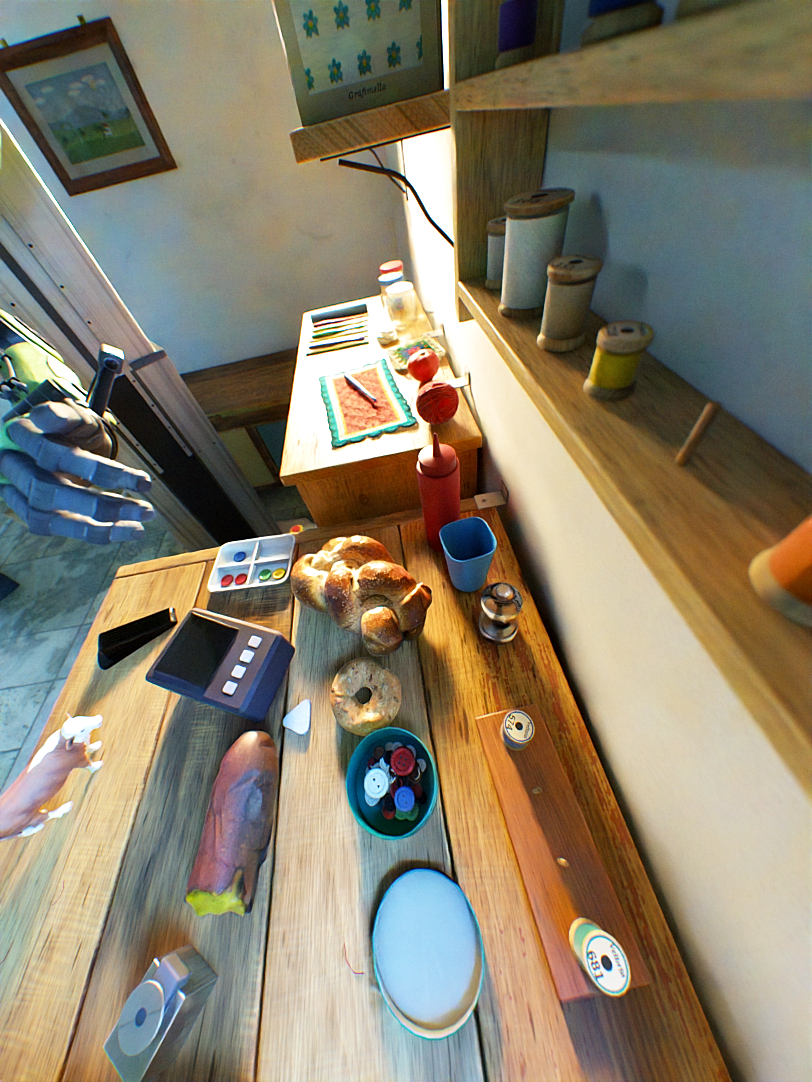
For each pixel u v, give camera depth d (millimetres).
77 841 396
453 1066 265
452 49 247
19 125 1181
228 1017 298
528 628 462
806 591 105
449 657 455
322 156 342
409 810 348
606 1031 264
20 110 1148
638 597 281
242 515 1130
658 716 284
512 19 214
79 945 342
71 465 205
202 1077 281
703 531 136
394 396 719
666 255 195
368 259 1557
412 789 363
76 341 685
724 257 164
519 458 496
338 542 554
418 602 458
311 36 336
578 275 201
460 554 516
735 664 110
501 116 272
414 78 362
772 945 213
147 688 498
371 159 1327
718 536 133
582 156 247
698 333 184
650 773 313
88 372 720
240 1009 300
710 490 147
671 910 322
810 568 102
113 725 473
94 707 494
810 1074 204
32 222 585
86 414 225
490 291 321
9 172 547
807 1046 202
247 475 1716
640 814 345
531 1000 278
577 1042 263
